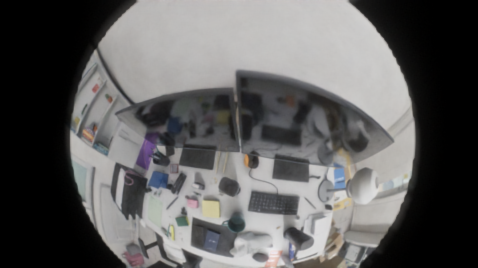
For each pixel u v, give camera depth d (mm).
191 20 236
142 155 561
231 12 221
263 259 258
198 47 407
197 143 381
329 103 120
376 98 278
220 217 413
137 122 244
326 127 170
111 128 583
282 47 366
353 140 168
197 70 564
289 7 146
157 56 405
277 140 272
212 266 549
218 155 558
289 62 435
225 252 303
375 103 318
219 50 433
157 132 311
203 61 501
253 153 412
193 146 417
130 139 840
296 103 146
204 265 543
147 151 579
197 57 471
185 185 487
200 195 454
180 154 576
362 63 187
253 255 293
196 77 619
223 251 306
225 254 295
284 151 329
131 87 630
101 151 350
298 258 238
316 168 516
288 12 175
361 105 439
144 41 246
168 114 215
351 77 322
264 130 242
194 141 365
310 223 353
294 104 149
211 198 460
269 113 185
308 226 346
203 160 547
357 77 290
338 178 577
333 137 190
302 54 364
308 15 149
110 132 570
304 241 202
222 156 571
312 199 430
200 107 196
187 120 240
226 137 318
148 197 420
